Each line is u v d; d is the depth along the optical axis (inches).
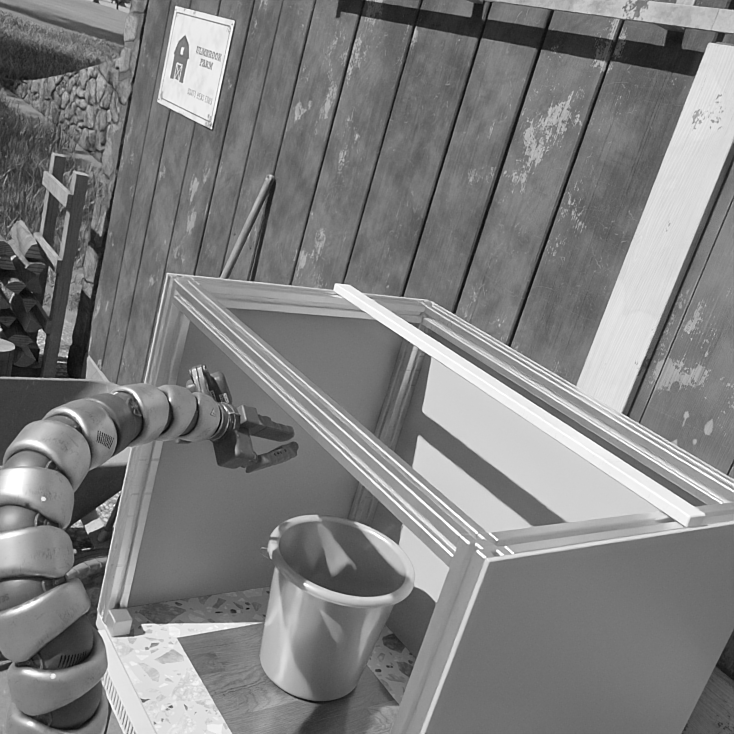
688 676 48.21
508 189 76.57
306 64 105.50
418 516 36.25
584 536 36.71
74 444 41.27
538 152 73.80
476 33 80.80
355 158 96.29
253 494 69.61
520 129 75.63
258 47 115.94
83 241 270.93
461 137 81.93
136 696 58.96
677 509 41.09
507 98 77.08
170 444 63.01
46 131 404.44
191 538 67.94
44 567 37.36
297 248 105.69
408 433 72.97
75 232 160.46
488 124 78.97
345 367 69.31
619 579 38.73
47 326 165.20
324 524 67.66
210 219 126.18
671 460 50.80
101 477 97.65
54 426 41.29
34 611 36.72
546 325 72.29
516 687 37.66
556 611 36.78
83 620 38.82
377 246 92.34
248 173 116.89
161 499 64.68
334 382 69.34
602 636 40.19
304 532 66.93
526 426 62.20
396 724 36.46
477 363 66.48
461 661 34.24
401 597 60.37
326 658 60.97
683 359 58.96
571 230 70.44
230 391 63.99
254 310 62.12
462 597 33.44
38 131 423.53
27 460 39.71
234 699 61.07
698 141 57.73
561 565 35.39
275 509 71.68
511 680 37.15
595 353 64.11
